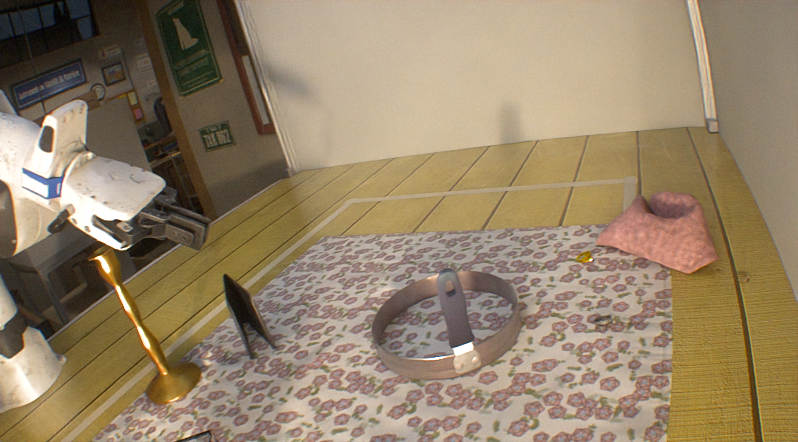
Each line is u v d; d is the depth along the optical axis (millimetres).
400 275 716
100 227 437
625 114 1044
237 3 1355
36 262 2249
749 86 530
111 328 810
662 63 942
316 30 1316
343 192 1209
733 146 737
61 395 607
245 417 493
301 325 655
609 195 768
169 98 2760
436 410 438
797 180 366
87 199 416
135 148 2932
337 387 509
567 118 1118
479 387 451
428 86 1248
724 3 559
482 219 825
